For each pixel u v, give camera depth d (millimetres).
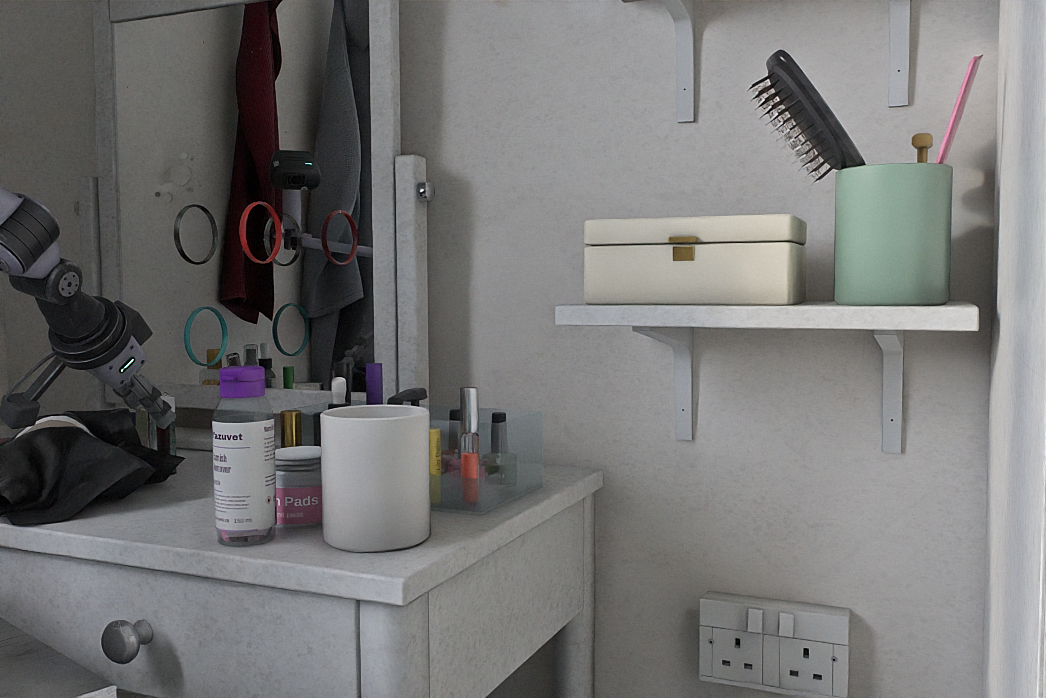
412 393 955
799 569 987
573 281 1065
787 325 782
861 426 954
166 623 767
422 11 1119
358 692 699
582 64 1046
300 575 696
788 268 797
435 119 1121
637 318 832
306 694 716
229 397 742
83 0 1327
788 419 982
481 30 1091
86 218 1256
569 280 1067
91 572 796
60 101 1356
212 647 749
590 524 1033
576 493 968
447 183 1120
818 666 952
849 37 936
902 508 943
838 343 958
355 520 722
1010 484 581
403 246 1069
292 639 718
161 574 766
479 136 1100
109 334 864
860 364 950
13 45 1385
